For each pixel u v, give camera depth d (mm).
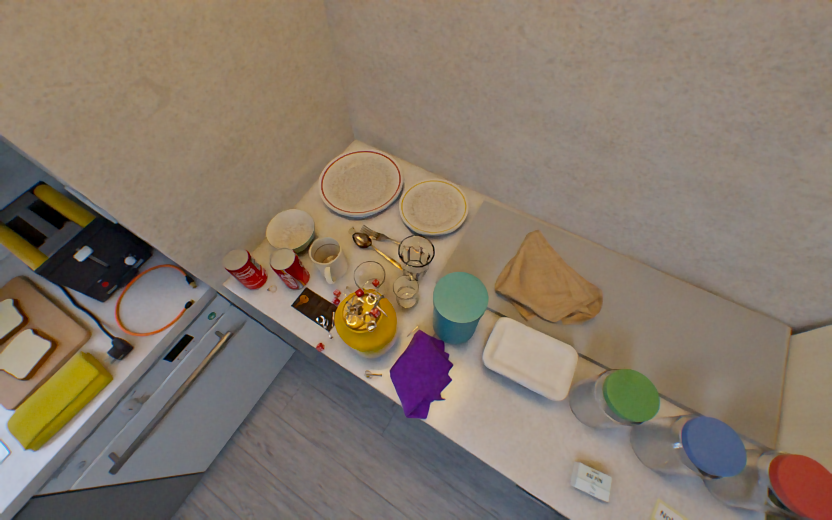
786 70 472
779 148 545
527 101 714
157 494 1198
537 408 745
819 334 726
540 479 686
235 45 666
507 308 834
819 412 647
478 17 637
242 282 869
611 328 798
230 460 1536
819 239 617
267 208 948
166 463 1162
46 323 884
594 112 657
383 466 1493
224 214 830
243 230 908
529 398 755
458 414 749
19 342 850
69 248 788
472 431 732
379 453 1517
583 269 870
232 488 1486
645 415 581
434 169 1054
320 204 1033
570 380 696
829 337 702
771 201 611
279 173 927
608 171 739
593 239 921
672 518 646
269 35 718
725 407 711
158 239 712
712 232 719
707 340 774
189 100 639
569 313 803
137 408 912
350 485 1467
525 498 1413
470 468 1472
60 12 449
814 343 726
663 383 738
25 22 427
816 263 653
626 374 613
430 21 693
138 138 595
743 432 689
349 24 805
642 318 805
